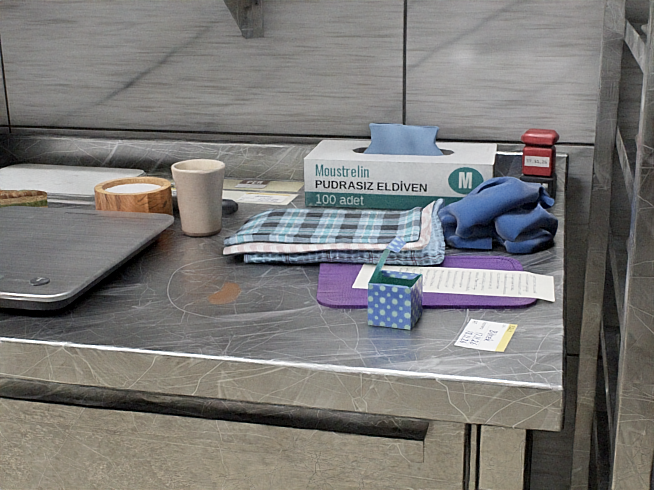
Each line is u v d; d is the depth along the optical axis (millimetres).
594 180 1221
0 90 1428
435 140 1203
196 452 829
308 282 926
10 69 1414
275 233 1005
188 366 772
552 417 712
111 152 1375
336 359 754
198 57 1341
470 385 720
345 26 1281
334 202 1184
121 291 909
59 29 1377
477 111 1274
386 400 740
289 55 1310
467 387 721
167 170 1363
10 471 883
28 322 837
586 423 1323
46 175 1306
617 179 1259
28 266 908
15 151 1410
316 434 761
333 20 1282
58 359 799
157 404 804
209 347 780
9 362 812
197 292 904
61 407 811
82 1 1356
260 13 1298
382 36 1273
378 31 1273
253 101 1342
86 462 860
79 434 852
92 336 805
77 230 1021
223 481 832
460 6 1238
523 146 1275
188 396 814
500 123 1272
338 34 1286
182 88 1361
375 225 1043
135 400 812
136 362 782
